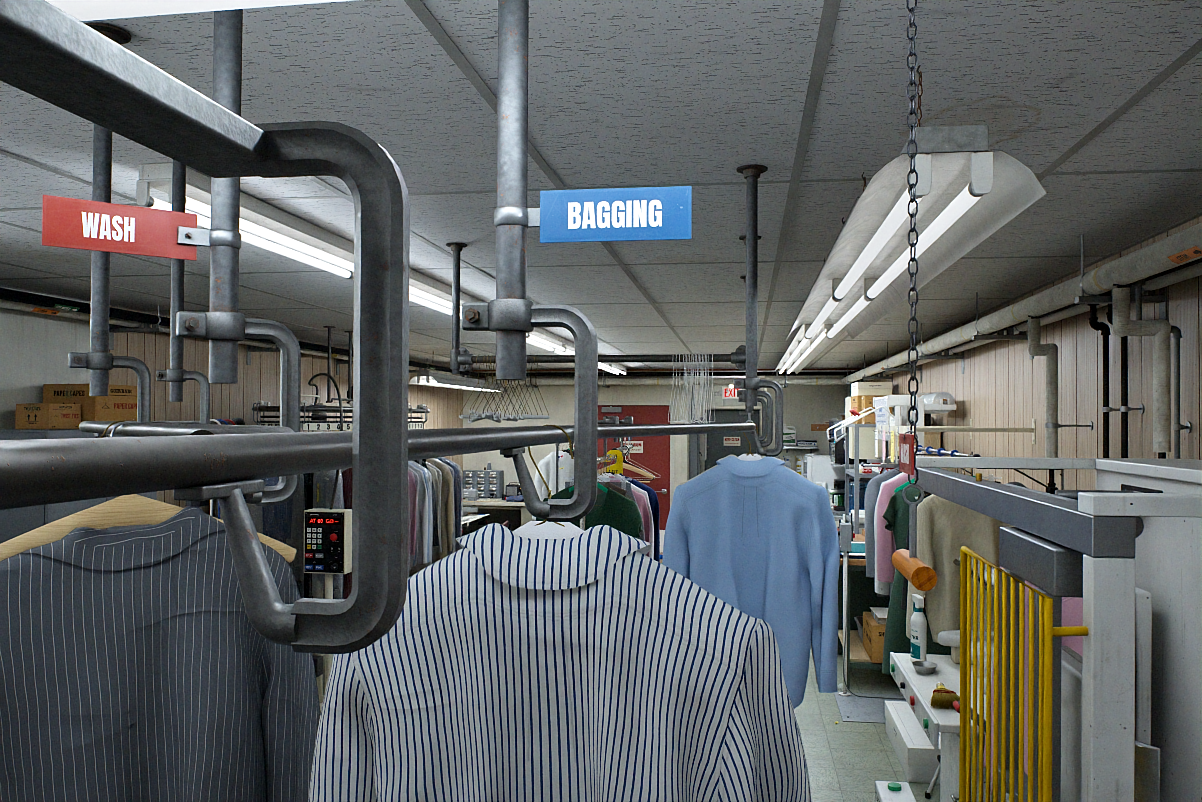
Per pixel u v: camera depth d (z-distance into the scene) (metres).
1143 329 2.761
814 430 12.312
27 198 2.582
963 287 4.258
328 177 2.364
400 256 0.340
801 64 1.598
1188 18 1.394
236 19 0.899
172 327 1.934
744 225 2.927
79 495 0.272
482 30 1.467
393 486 0.338
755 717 0.921
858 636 7.099
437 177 2.359
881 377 8.510
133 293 4.568
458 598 0.948
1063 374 3.929
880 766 4.952
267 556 1.348
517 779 0.969
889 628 4.811
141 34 1.481
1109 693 1.320
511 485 11.293
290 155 0.345
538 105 1.818
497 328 0.787
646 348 7.992
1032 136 1.988
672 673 0.914
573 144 2.075
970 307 4.994
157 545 1.261
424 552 6.134
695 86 1.707
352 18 1.422
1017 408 4.597
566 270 3.830
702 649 0.911
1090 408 3.619
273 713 1.386
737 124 1.926
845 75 1.647
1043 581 1.497
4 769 1.138
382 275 0.340
